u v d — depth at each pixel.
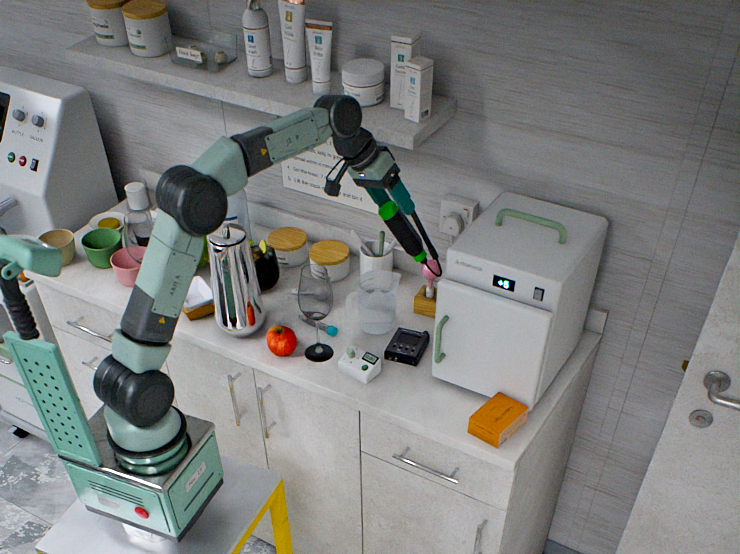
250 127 2.107
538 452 1.864
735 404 1.589
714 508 1.884
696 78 1.478
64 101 2.167
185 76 1.869
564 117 1.655
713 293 1.740
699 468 1.822
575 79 1.593
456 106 1.759
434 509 1.972
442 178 1.904
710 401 1.686
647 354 1.932
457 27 1.647
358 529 2.225
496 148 1.780
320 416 1.963
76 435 1.552
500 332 1.643
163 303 1.435
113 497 1.670
